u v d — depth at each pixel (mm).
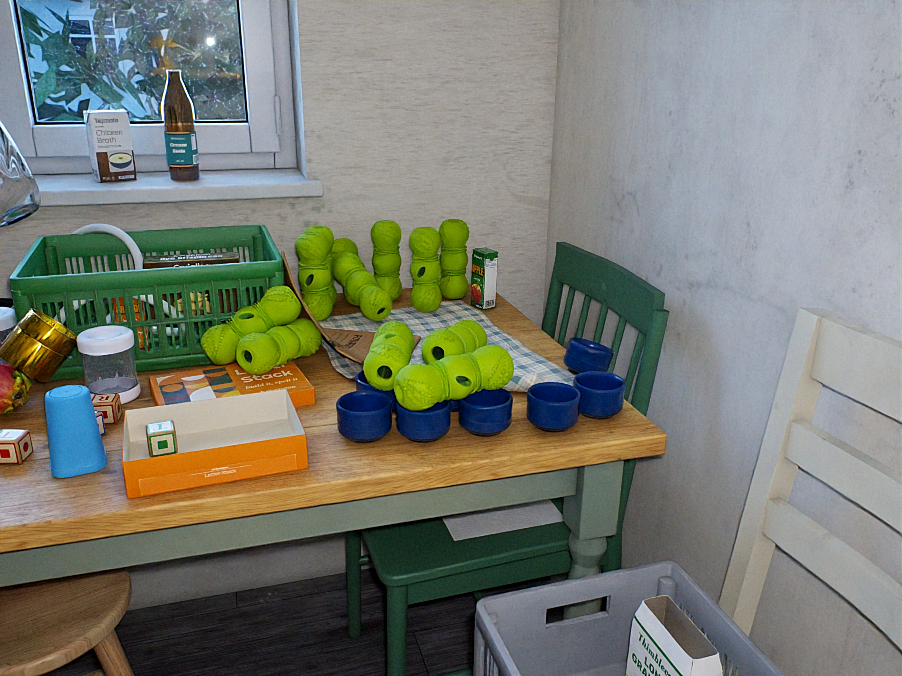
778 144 1036
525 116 1690
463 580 1283
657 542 1441
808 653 1070
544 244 1809
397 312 1544
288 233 1624
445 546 1292
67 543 920
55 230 1489
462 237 1583
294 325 1241
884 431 909
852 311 939
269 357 1146
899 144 853
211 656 1664
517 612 944
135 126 1602
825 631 1034
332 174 1609
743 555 1021
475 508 1080
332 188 1619
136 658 1655
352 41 1532
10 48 1491
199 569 1812
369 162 1623
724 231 1165
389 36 1549
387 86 1581
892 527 910
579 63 1568
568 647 992
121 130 1516
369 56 1551
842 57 919
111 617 1132
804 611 1070
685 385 1304
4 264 1483
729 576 1048
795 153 1007
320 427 1071
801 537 933
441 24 1571
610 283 1387
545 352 1354
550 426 1050
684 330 1292
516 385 1174
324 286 1463
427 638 1726
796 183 1011
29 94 1557
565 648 991
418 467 972
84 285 1164
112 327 1141
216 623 1760
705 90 1178
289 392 1122
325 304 1466
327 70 1536
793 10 988
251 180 1577
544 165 1742
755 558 1011
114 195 1462
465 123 1656
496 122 1675
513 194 1744
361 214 1656
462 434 1058
